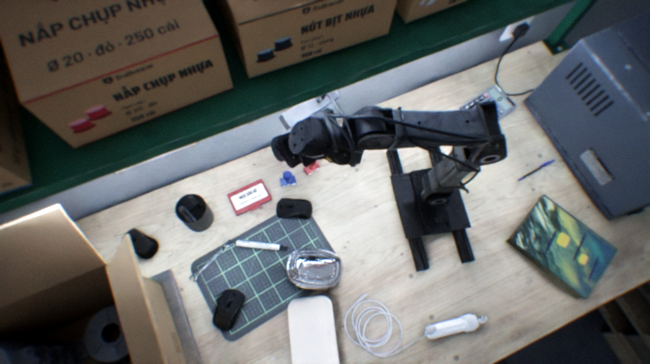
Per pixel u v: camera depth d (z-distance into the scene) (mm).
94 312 983
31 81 447
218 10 632
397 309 1106
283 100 581
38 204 1034
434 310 1109
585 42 1060
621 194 1128
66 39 468
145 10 487
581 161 1211
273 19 503
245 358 1048
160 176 1169
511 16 652
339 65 606
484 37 1272
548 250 1145
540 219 1176
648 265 1177
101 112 504
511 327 1102
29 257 680
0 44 594
